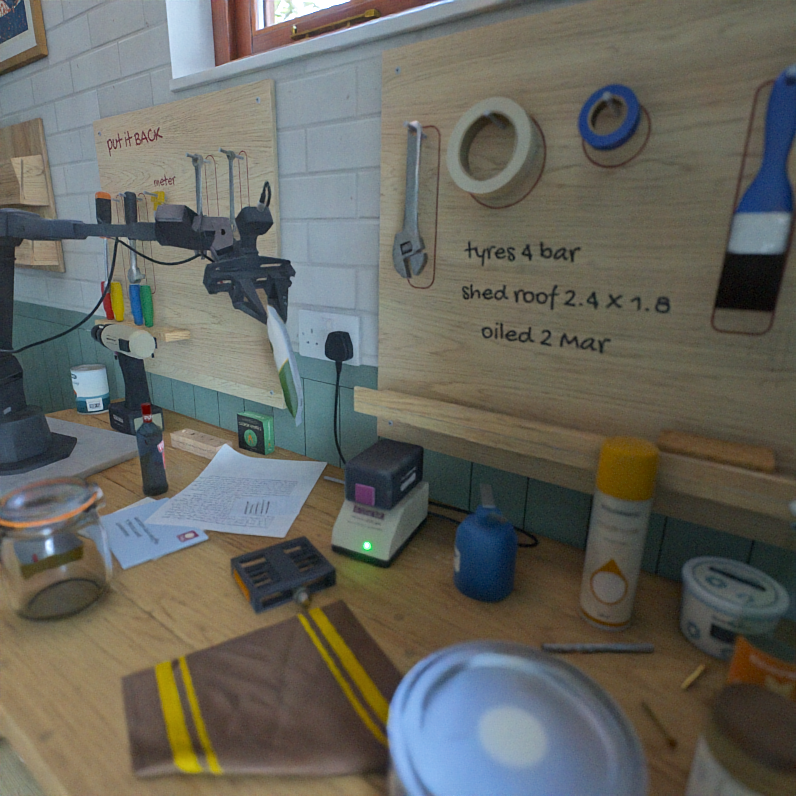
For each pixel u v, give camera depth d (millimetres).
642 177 591
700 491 548
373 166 814
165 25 1024
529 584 662
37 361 1763
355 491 701
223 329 1105
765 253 509
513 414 751
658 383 629
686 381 610
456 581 647
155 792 401
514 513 800
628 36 570
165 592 631
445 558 713
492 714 347
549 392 712
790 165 514
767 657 418
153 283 1224
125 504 840
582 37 596
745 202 512
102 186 1262
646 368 633
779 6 494
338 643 552
